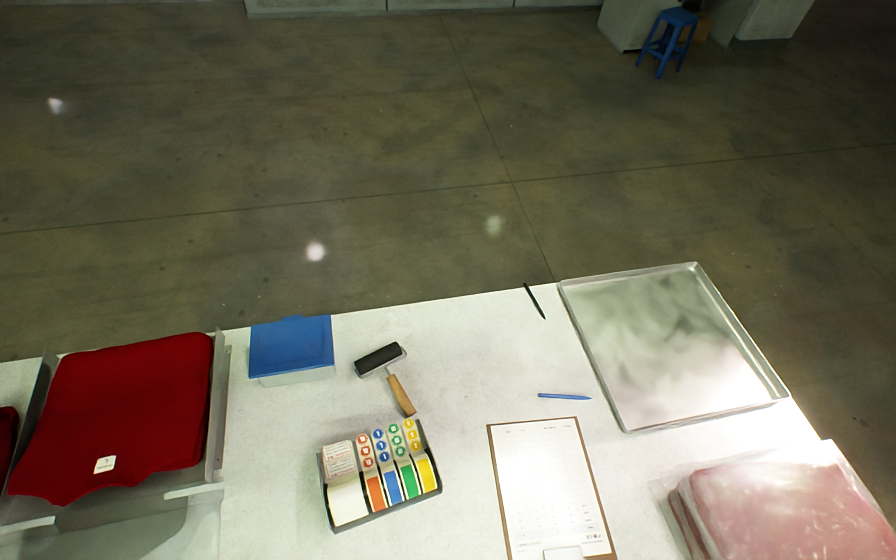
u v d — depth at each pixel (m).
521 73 3.885
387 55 3.924
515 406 1.102
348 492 0.884
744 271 2.655
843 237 2.889
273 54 3.810
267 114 3.291
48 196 2.660
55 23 3.890
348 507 0.873
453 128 3.334
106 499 0.915
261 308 2.288
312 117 3.304
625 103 3.699
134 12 4.101
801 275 2.665
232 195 2.764
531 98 3.653
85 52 3.640
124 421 0.970
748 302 2.516
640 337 1.242
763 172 3.252
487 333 1.223
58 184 2.725
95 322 2.181
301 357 1.045
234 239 2.553
